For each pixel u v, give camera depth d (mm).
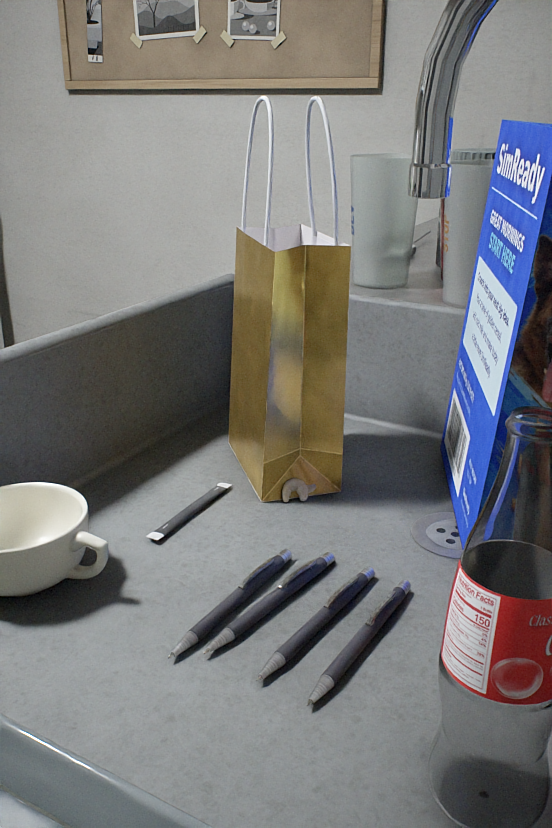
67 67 1883
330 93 1588
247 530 636
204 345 850
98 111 1899
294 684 470
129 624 523
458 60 429
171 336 794
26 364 630
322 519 653
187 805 389
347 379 846
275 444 666
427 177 452
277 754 420
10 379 618
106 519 652
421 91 441
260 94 1667
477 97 1447
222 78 1689
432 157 449
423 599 549
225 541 620
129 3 1744
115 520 651
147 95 1813
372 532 634
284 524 645
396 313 790
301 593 556
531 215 505
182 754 419
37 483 597
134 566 587
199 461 756
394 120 1539
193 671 480
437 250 1043
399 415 828
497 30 1392
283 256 608
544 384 516
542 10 1346
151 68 1771
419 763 414
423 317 777
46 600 547
